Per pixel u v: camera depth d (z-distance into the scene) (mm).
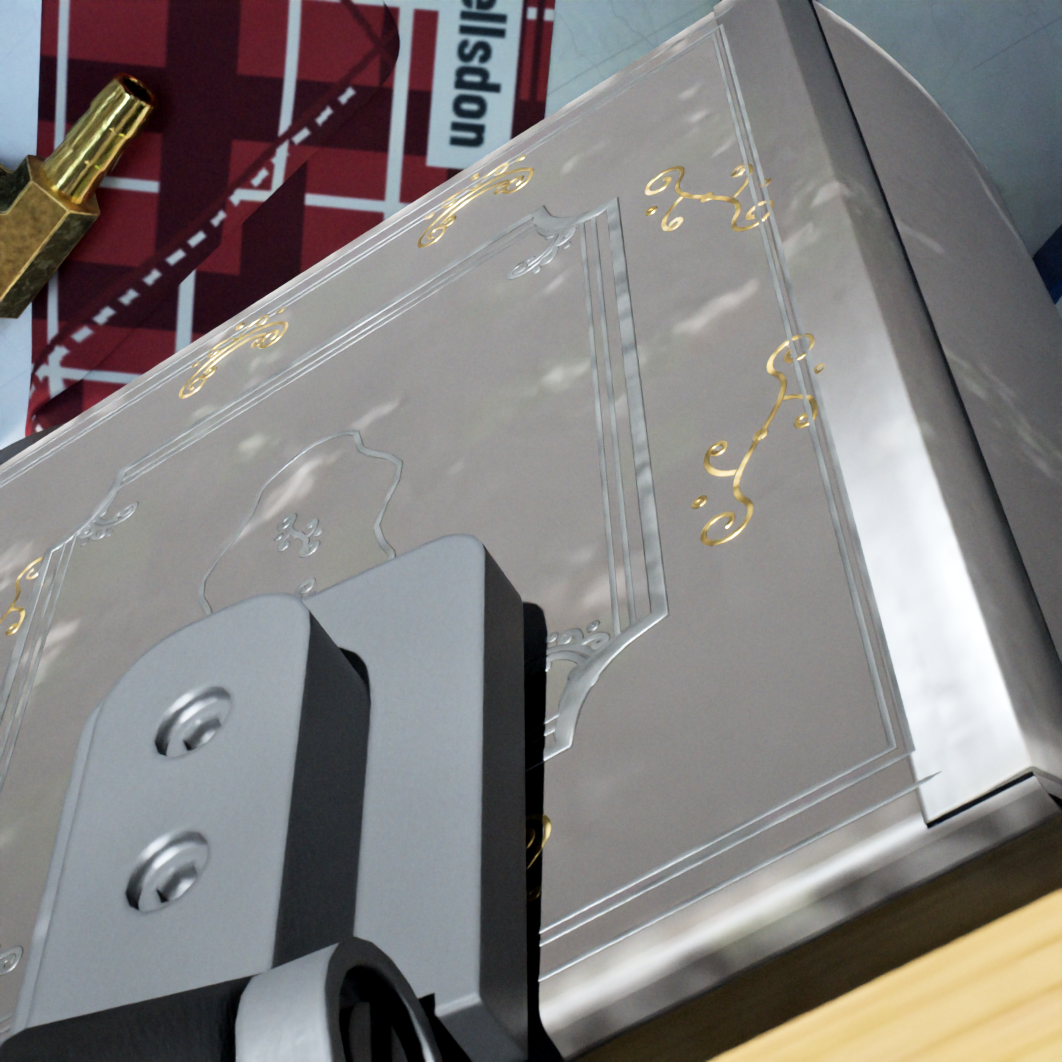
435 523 176
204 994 110
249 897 122
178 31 437
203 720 140
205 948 121
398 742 138
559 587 157
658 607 147
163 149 444
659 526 155
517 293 201
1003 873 120
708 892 122
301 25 434
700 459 159
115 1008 103
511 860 129
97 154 430
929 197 191
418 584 150
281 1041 108
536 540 164
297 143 440
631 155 209
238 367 229
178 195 446
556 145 223
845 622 134
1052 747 117
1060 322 201
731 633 140
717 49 216
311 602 156
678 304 180
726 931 120
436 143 438
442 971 120
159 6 437
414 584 151
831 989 124
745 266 178
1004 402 158
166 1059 105
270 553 190
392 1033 114
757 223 182
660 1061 127
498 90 434
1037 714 119
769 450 154
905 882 118
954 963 123
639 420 168
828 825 121
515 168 225
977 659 123
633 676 143
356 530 183
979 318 171
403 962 122
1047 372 173
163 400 235
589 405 175
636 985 121
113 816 135
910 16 422
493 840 128
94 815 137
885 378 152
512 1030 119
